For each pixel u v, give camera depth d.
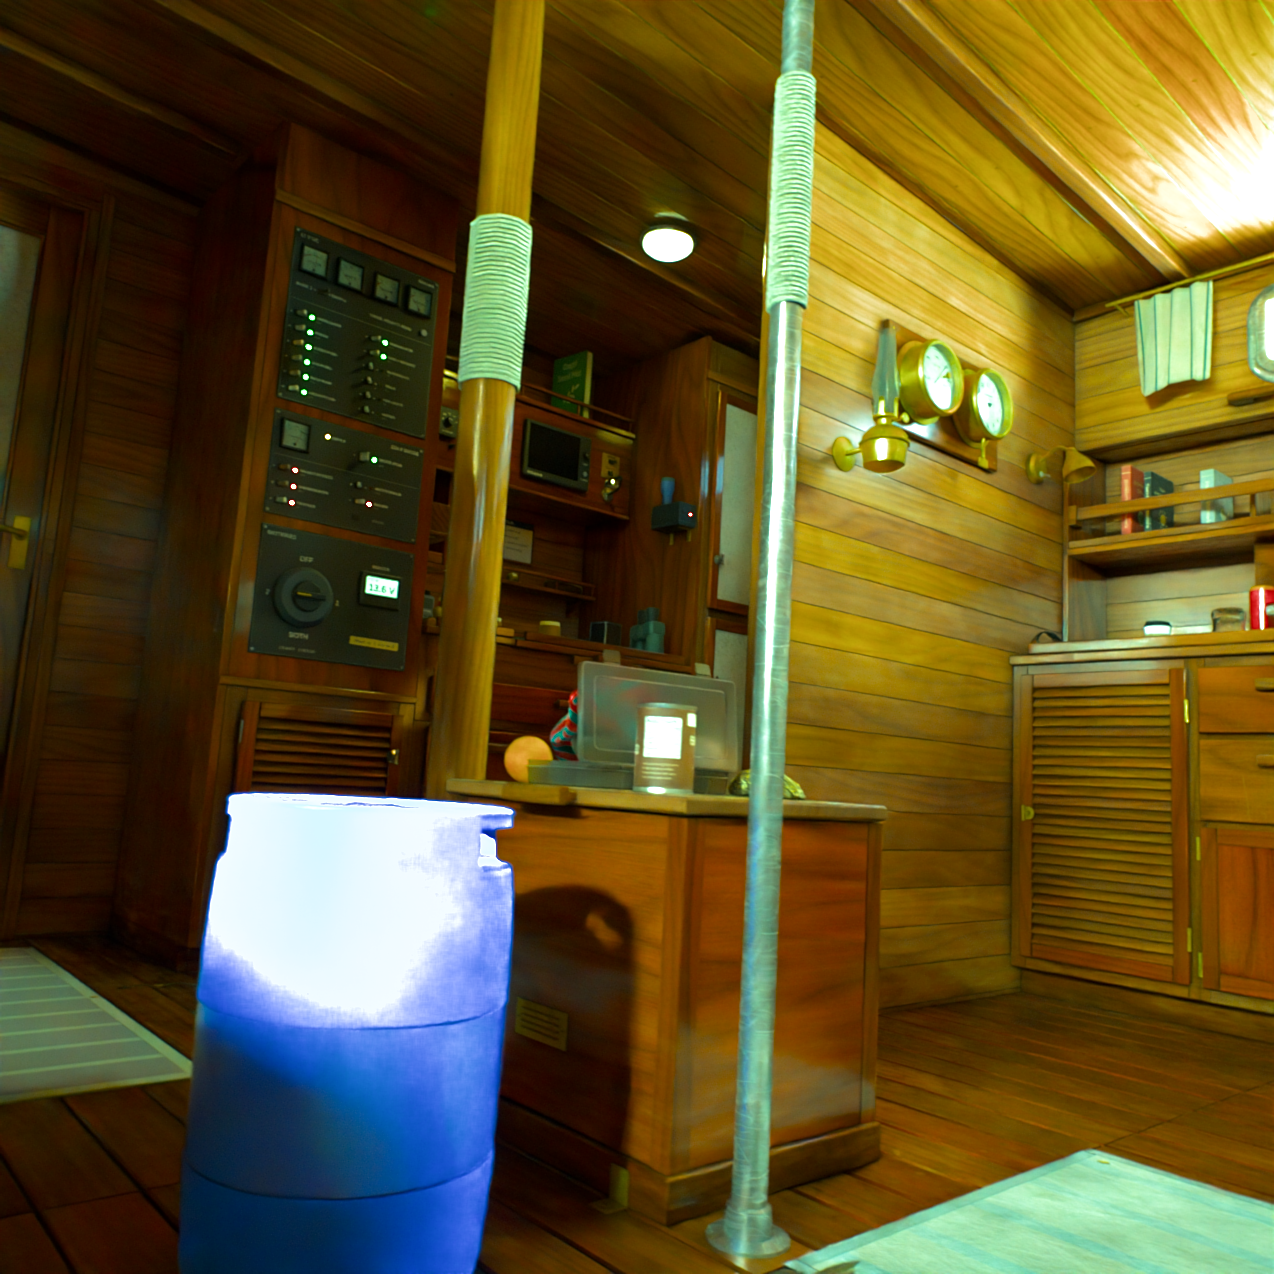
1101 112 2.352
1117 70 2.224
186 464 2.825
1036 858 2.705
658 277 3.173
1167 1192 1.352
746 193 2.784
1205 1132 1.638
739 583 3.556
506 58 1.858
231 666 2.434
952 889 2.587
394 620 2.713
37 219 2.816
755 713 1.218
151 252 2.979
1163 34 2.116
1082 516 3.047
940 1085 1.808
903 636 2.523
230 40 2.338
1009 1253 1.141
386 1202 0.910
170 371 2.991
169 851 2.505
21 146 2.778
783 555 1.234
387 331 2.756
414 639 2.751
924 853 2.519
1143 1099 1.798
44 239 2.827
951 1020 2.348
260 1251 0.892
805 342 2.354
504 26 1.871
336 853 0.935
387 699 2.677
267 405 2.533
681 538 3.521
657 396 3.722
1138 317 2.962
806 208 1.296
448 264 2.883
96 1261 1.010
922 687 2.561
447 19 2.267
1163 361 2.885
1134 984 2.494
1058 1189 1.340
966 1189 1.331
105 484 2.858
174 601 2.741
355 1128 0.906
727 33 2.228
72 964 2.381
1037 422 3.026
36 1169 1.219
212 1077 0.938
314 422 2.606
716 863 1.261
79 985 2.157
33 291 2.801
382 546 2.708
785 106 1.312
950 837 2.595
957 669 2.667
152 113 2.632
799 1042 1.336
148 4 2.249
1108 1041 2.230
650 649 3.314
